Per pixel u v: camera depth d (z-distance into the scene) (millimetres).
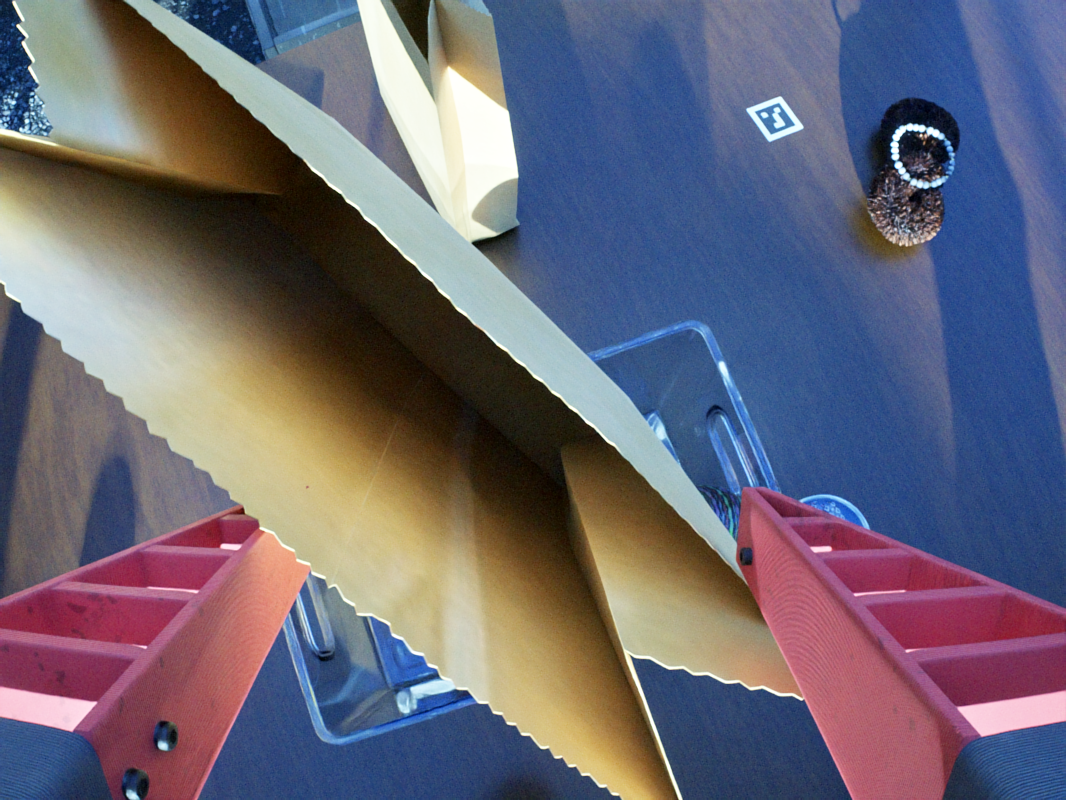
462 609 147
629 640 121
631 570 157
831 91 707
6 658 77
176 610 91
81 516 616
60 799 54
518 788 548
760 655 131
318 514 132
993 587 92
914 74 712
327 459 163
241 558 104
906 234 634
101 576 99
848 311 643
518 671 140
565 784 548
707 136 695
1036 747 58
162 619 92
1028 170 679
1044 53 722
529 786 548
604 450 274
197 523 117
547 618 187
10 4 1750
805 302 646
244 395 154
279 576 120
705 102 706
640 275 658
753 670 124
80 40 114
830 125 696
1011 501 592
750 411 622
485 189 605
